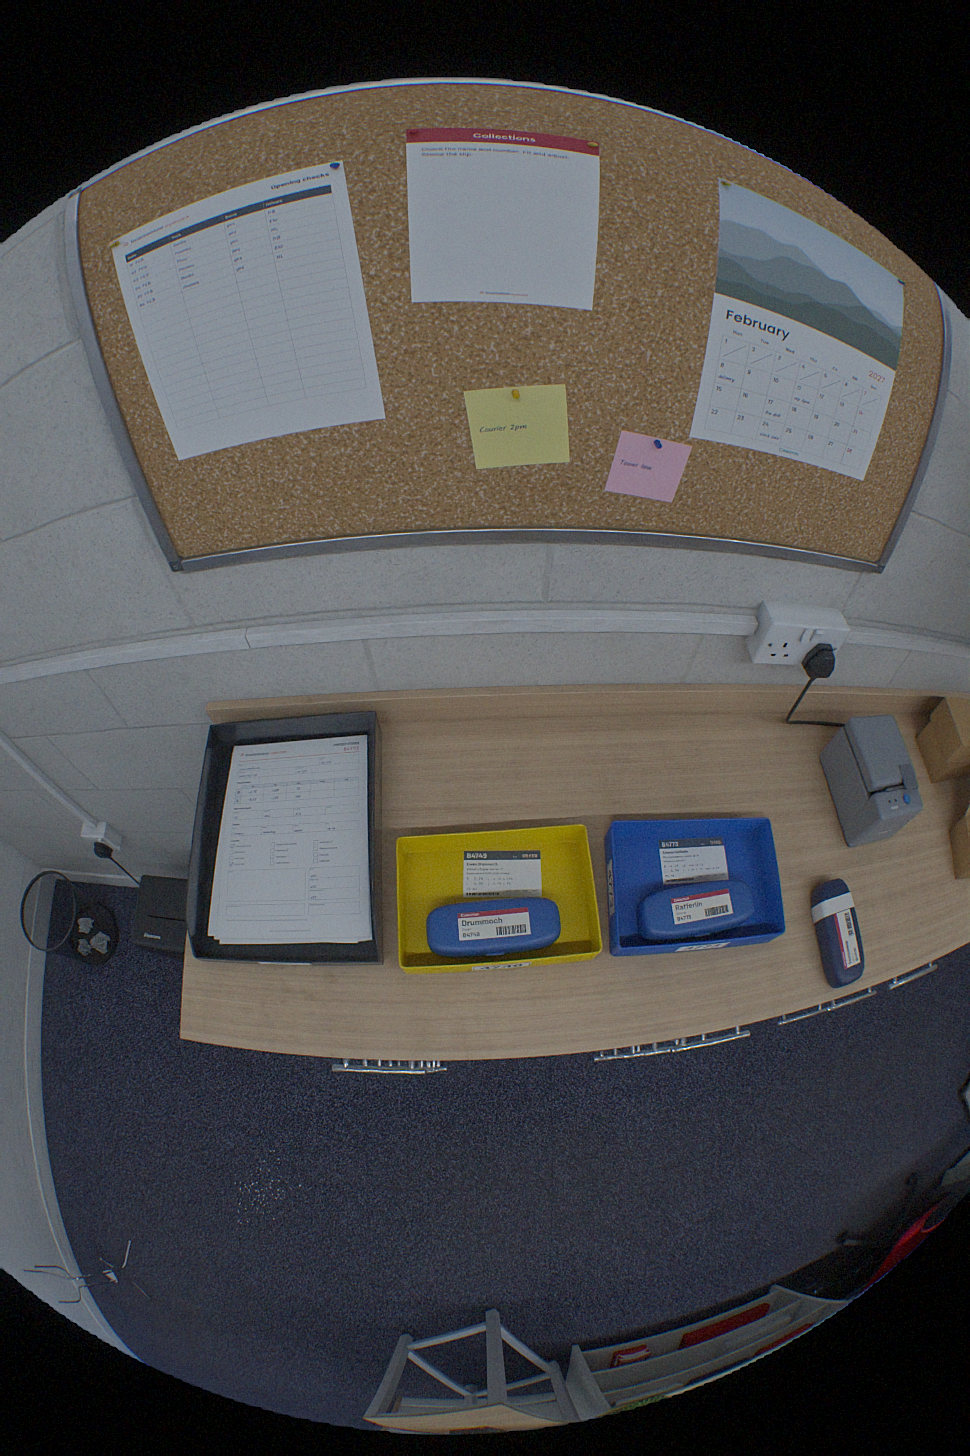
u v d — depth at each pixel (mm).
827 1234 879
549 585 668
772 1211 1024
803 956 663
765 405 407
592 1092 1346
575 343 386
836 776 760
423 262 316
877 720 705
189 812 1201
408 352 399
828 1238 863
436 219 275
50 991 1495
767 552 573
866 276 202
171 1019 1477
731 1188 1114
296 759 848
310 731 855
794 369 359
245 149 161
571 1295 974
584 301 345
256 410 437
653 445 474
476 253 308
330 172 216
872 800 661
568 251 299
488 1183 1223
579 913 721
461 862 765
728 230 235
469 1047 647
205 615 691
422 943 712
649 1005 657
